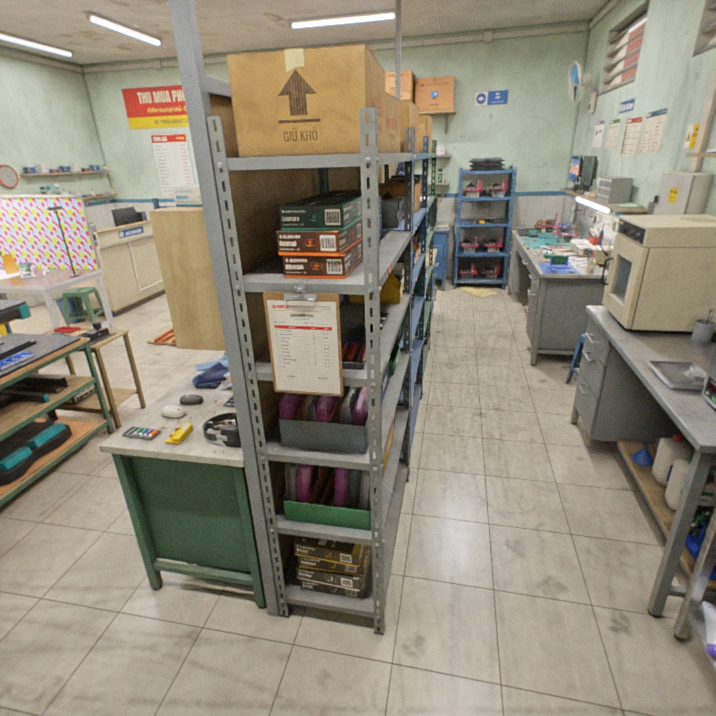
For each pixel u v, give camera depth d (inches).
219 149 51.25
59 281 173.51
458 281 256.16
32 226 190.40
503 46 228.92
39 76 249.29
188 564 87.20
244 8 183.34
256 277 55.48
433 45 234.71
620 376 102.00
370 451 59.43
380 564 67.10
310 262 53.26
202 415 76.48
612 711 62.49
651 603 74.35
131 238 236.81
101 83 277.04
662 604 73.20
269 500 71.25
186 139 279.11
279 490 75.33
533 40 225.56
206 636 73.95
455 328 199.62
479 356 171.29
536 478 106.53
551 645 70.80
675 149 124.84
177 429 71.73
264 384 66.93
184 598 80.48
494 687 65.56
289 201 73.04
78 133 275.53
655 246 90.10
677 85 126.12
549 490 102.66
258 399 59.83
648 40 148.35
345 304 83.87
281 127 47.53
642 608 76.03
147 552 78.40
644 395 102.59
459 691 65.21
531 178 249.31
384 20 205.73
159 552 80.35
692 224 89.89
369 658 69.82
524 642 71.33
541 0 187.88
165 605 79.38
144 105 276.61
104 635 74.85
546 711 62.66
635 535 90.16
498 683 66.03
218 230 51.45
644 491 92.34
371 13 192.86
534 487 103.72
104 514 100.53
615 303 104.16
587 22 218.76
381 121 56.08
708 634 63.95
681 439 89.86
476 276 264.09
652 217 100.68
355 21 205.76
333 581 72.96
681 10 126.82
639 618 74.45
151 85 271.41
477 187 238.02
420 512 97.61
